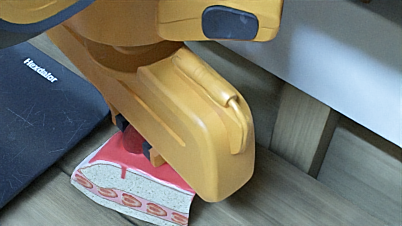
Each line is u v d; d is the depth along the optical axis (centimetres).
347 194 60.2
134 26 31.8
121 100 40.9
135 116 40.4
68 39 43.3
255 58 49.9
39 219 50.0
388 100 43.7
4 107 55.0
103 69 37.0
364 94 44.8
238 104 34.6
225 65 60.2
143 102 38.6
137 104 39.0
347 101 46.3
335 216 52.0
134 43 32.8
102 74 41.3
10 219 49.8
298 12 44.1
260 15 32.0
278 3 32.8
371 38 41.4
